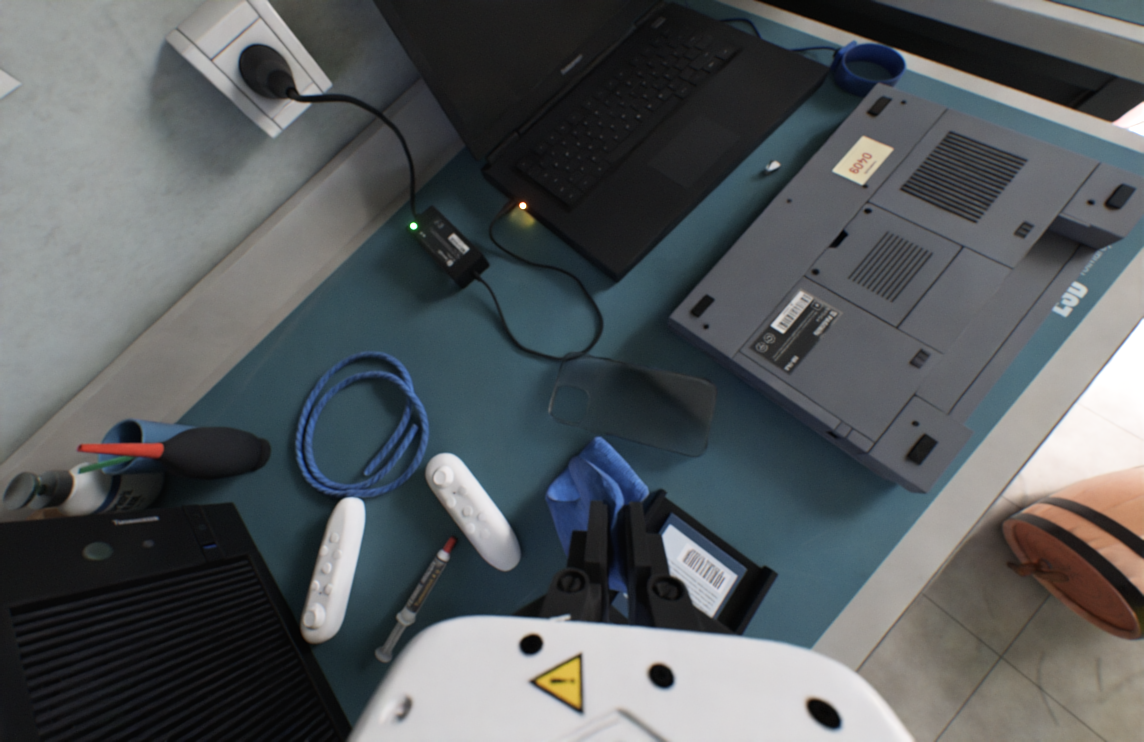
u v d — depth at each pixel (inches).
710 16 19.49
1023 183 12.99
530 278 17.12
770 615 11.90
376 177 18.83
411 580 14.35
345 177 17.77
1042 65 17.43
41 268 13.32
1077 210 12.41
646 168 16.47
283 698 12.51
